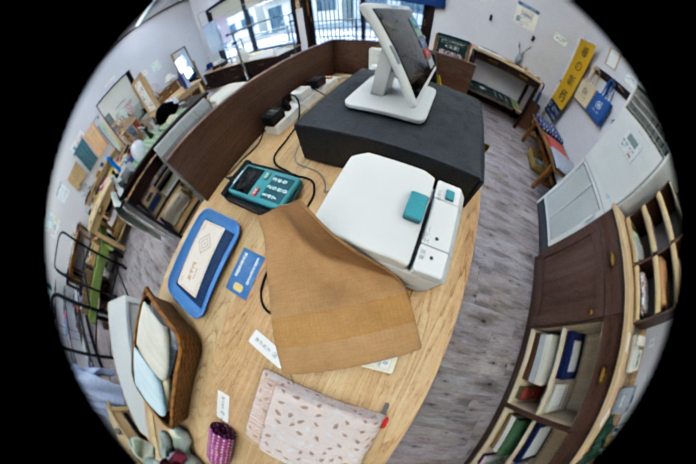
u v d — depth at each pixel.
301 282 0.292
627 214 0.375
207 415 0.194
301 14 1.508
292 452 0.167
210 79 2.391
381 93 0.320
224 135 0.334
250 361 0.253
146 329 0.186
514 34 0.893
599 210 0.599
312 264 0.305
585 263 0.641
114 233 1.049
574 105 0.936
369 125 0.303
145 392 0.127
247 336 0.270
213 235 0.331
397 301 0.269
